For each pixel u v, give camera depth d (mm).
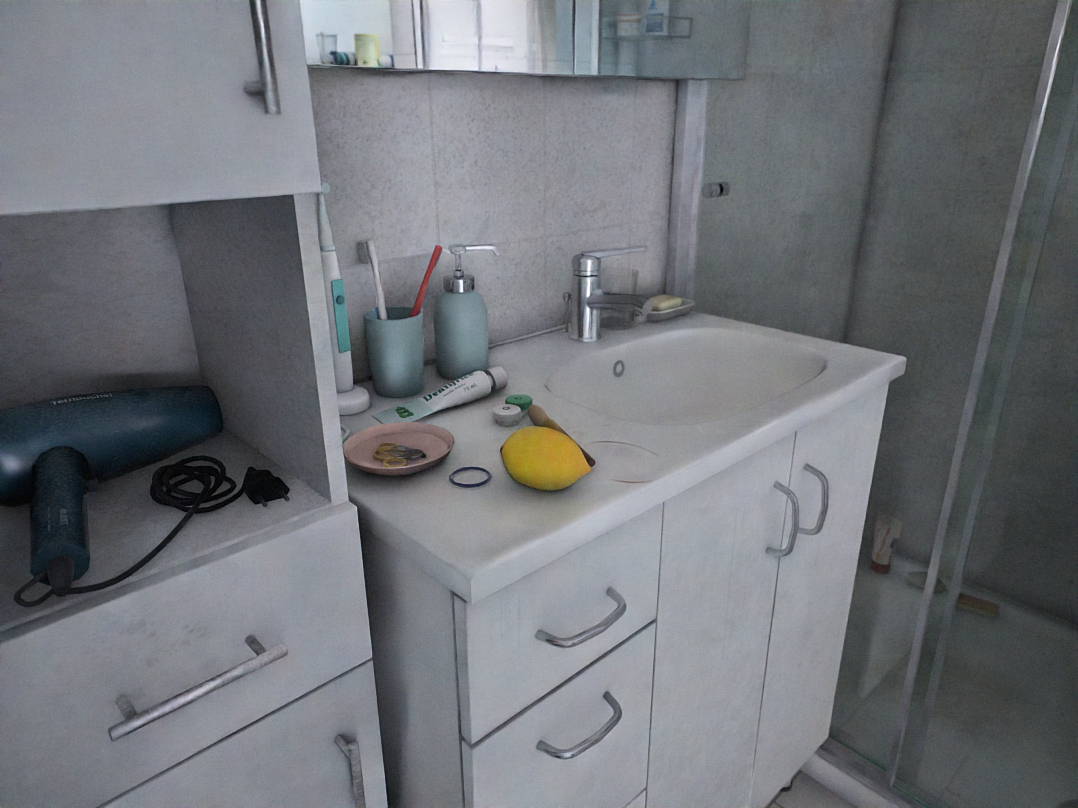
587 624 730
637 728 855
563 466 672
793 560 1033
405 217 976
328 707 701
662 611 824
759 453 881
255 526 627
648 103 1231
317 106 859
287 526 631
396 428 798
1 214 436
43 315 724
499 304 1126
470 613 610
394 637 717
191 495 653
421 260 1010
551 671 710
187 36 476
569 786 787
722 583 905
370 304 975
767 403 908
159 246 777
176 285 798
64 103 442
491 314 1121
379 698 783
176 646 581
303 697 679
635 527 743
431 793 745
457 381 902
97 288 749
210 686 569
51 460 623
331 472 655
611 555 727
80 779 558
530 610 663
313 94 852
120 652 552
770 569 989
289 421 688
